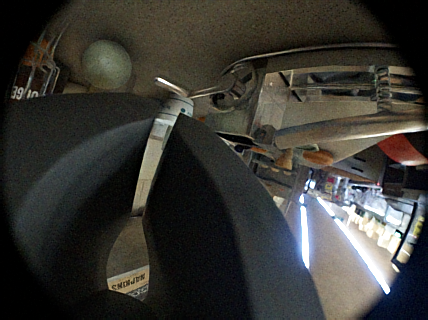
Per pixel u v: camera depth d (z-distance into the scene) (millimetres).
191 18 77
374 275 1835
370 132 54
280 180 1633
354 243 3828
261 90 100
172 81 147
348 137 67
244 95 104
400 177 1061
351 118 58
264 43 87
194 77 182
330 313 1164
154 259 54
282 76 116
